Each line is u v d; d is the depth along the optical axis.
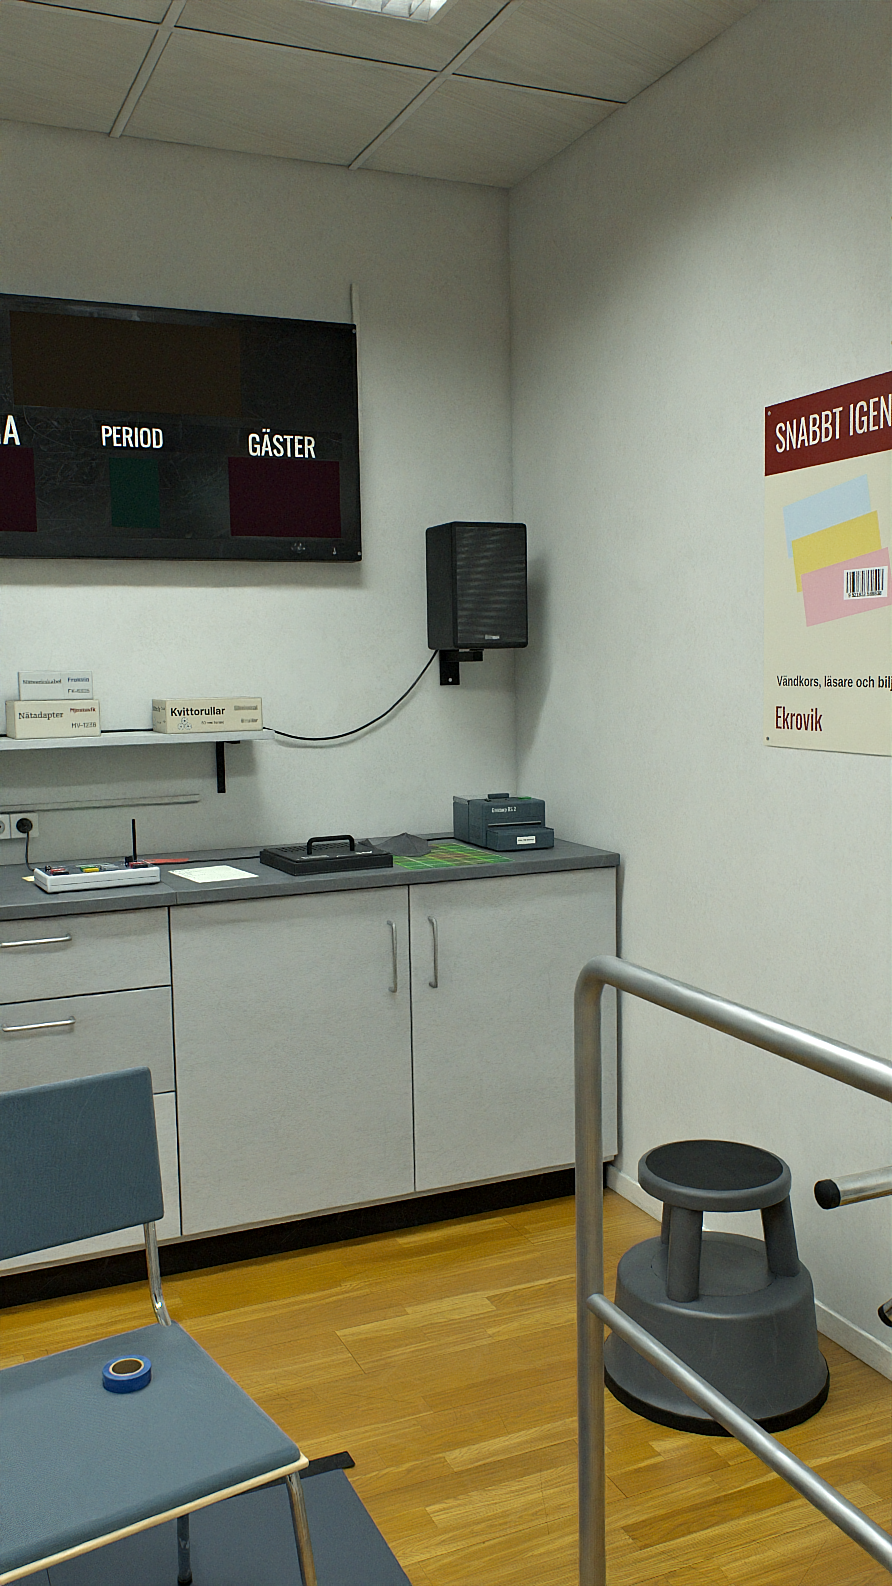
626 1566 2.073
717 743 3.012
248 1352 2.737
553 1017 3.373
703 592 3.028
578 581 3.546
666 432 3.128
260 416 3.477
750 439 2.840
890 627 2.485
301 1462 1.602
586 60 2.969
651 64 2.995
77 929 2.882
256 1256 3.171
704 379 2.979
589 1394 1.884
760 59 2.740
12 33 2.795
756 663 2.865
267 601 3.603
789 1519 2.178
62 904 2.846
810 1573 2.050
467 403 3.787
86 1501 1.507
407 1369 2.660
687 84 2.976
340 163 3.556
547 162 3.572
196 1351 1.831
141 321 3.337
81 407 3.297
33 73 2.985
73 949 2.882
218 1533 2.163
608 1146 3.470
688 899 3.153
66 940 2.837
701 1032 3.135
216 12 2.720
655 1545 2.121
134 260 3.393
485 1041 3.301
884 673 2.506
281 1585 2.038
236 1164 3.070
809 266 2.638
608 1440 2.407
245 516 3.482
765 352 2.778
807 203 2.633
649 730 3.268
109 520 3.347
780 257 2.717
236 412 3.451
